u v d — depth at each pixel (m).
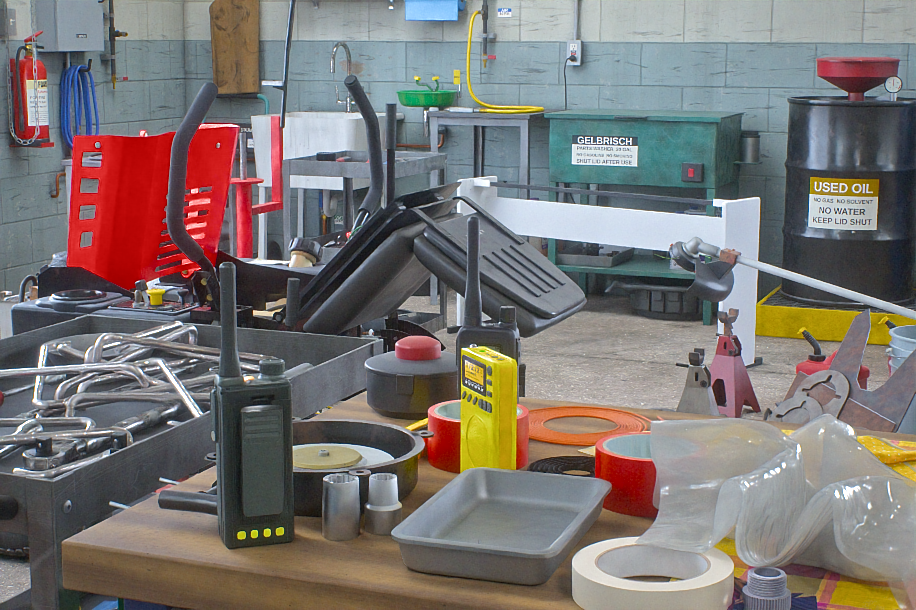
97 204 3.618
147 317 3.433
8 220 6.857
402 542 1.109
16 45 6.826
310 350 1.977
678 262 4.893
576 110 7.057
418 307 7.085
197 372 1.976
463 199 3.698
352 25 7.730
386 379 1.563
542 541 1.181
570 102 7.363
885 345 6.244
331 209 7.631
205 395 1.722
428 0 7.406
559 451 1.453
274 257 7.904
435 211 3.671
